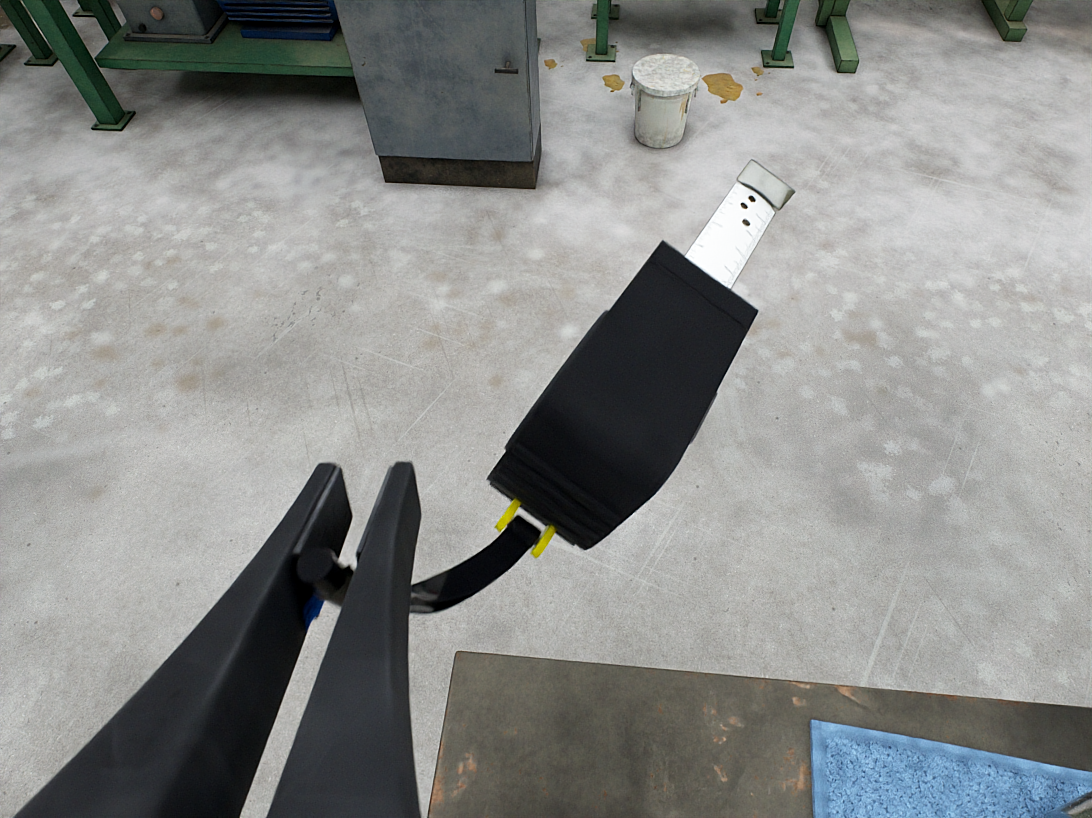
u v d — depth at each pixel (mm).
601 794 352
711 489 1395
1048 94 2177
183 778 80
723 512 1365
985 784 348
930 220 1847
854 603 1257
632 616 1249
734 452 1443
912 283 1715
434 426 1492
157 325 1672
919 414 1491
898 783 349
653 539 1334
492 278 1746
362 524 1362
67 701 1180
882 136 2064
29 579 1307
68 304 1716
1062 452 1432
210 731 86
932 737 365
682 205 1897
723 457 1437
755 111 2147
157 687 88
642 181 1959
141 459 1455
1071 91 2184
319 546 121
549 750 364
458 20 1551
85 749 81
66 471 1441
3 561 1328
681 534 1340
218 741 87
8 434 1496
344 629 96
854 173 1966
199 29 2048
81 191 1970
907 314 1656
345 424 1498
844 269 1746
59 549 1341
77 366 1602
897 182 1940
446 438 1474
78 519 1377
